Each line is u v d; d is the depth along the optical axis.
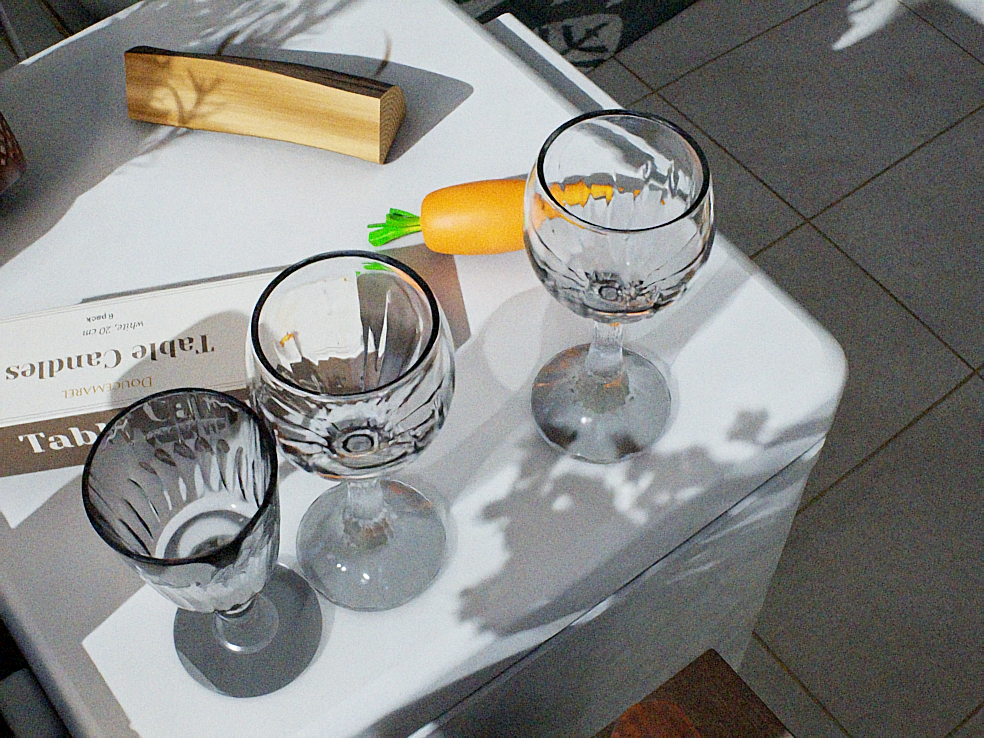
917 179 1.996
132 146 0.846
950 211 1.960
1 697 0.655
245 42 0.900
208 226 0.806
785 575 1.627
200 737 0.626
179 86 0.825
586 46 2.158
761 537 0.841
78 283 0.783
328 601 0.667
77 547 0.684
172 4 0.926
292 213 0.811
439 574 0.675
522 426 0.723
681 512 0.707
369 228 0.803
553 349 0.752
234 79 0.812
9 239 0.804
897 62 2.146
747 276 0.779
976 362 1.803
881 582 1.618
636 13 2.205
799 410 0.730
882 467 1.711
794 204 1.967
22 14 1.052
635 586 0.743
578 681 0.803
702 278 0.779
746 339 0.754
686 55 2.151
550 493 0.700
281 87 0.806
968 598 1.602
